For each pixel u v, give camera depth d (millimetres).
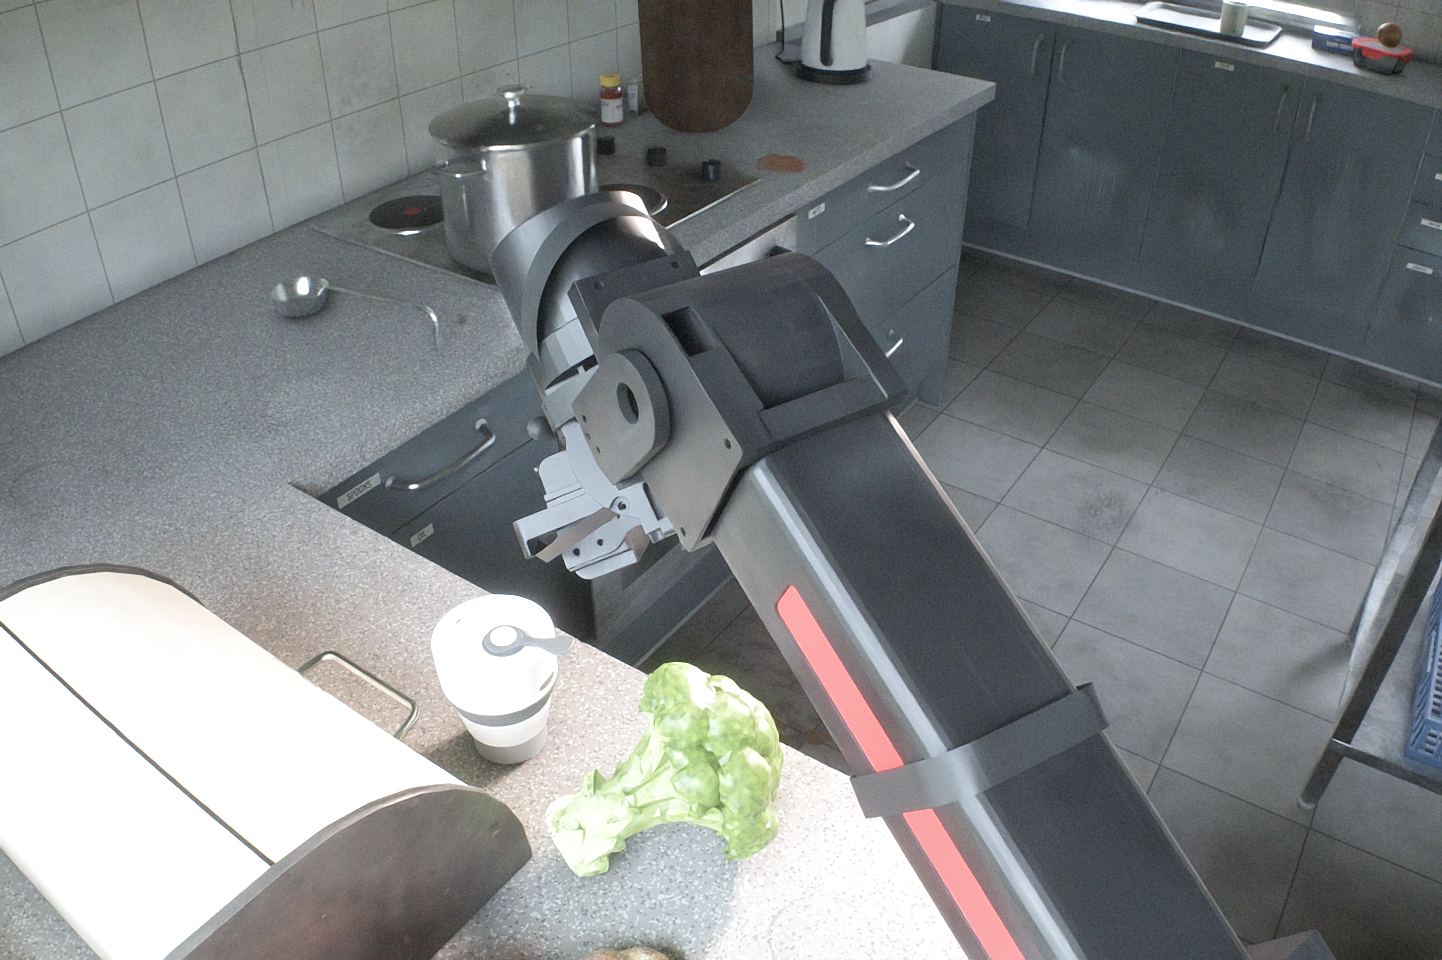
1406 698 1879
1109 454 2873
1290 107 3030
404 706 914
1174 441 2931
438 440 1416
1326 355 3364
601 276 366
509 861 767
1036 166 3590
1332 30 3069
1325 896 1767
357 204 1834
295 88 1666
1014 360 3273
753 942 742
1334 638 2299
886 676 277
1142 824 272
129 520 1113
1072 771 274
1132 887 263
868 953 736
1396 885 1776
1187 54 3126
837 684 298
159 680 693
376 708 911
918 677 276
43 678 676
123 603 773
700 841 812
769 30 2734
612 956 701
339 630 987
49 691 667
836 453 303
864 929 751
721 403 294
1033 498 2708
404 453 1371
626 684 942
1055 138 3503
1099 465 2830
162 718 661
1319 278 3230
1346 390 3185
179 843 578
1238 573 2480
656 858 798
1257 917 1740
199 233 1615
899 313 2580
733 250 1794
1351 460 2873
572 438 386
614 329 328
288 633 982
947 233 2667
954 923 286
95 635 723
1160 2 3362
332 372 1367
